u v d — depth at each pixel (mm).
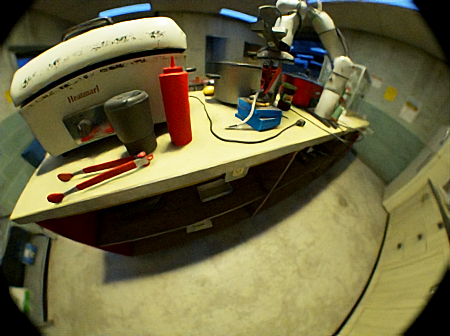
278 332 345
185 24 2165
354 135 1095
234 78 395
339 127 496
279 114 346
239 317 460
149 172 214
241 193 677
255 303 533
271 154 306
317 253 763
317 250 783
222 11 1869
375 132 1443
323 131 426
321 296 483
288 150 334
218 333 370
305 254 774
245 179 751
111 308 343
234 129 347
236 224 899
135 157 213
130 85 201
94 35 97
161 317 409
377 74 995
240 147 286
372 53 874
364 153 1781
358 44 1022
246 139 313
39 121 106
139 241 705
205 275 683
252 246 858
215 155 260
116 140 285
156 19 139
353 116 961
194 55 2952
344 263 635
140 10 1340
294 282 617
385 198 1003
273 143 311
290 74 560
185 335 338
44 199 115
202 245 849
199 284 630
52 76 82
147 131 214
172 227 510
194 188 681
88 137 207
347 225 914
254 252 822
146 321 359
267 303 525
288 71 10497
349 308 316
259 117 325
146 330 307
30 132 483
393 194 841
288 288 590
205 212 583
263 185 706
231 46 3088
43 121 114
